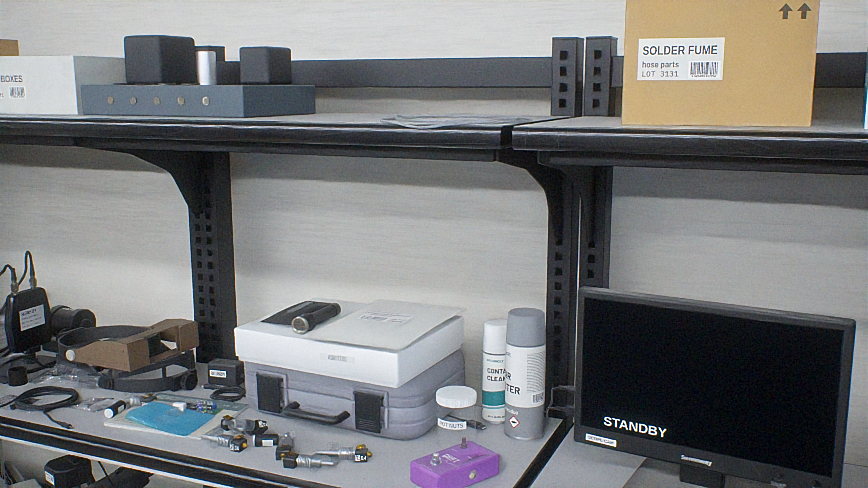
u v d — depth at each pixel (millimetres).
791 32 995
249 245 1845
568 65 1367
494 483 1229
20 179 2085
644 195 1490
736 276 1451
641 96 1055
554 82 1381
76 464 1486
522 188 1577
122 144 1374
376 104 1668
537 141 1035
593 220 1393
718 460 1138
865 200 1353
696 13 1021
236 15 1762
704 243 1463
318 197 1755
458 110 1602
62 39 1959
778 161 988
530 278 1600
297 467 1281
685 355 1138
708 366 1125
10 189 2105
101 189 1987
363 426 1366
